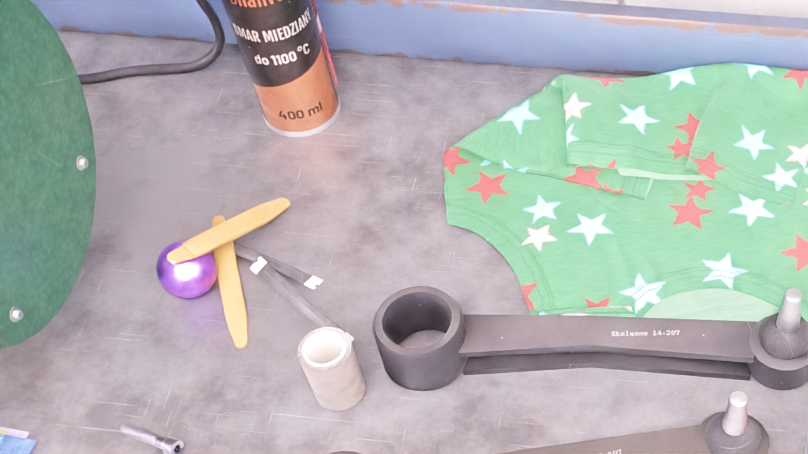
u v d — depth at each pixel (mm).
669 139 926
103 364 830
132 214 904
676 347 797
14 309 755
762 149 920
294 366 827
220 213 904
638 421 799
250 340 839
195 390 817
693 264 861
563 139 928
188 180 922
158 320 850
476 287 862
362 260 877
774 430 794
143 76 986
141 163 933
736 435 735
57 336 843
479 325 809
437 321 828
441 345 780
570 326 808
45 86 765
